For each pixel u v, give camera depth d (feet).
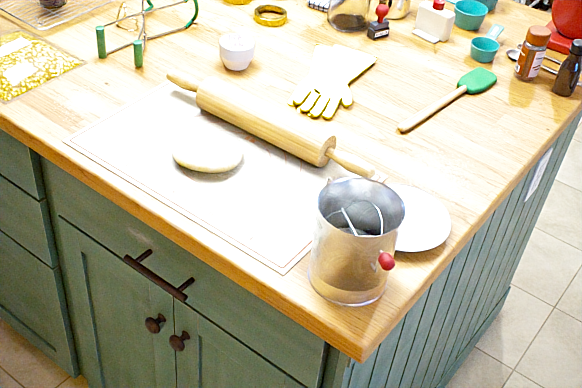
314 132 3.844
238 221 3.574
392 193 3.164
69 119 4.095
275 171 3.883
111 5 5.120
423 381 5.447
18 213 4.881
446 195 3.856
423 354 4.891
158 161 3.870
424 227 3.635
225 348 4.038
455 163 4.070
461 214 3.752
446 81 4.711
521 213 5.478
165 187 3.719
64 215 4.455
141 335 4.709
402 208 3.093
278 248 3.457
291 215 3.636
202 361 4.354
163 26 4.957
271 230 3.545
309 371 3.616
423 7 5.062
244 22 5.086
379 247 3.006
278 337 3.635
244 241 3.474
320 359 3.501
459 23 5.246
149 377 4.977
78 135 3.981
